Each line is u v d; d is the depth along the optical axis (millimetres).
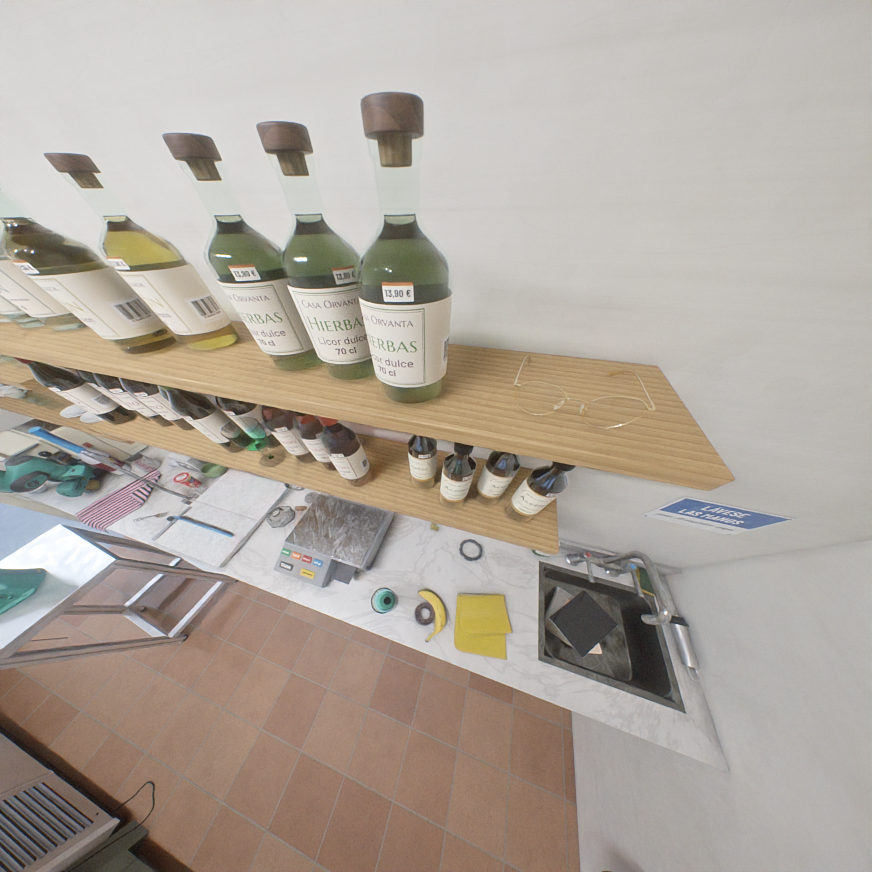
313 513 1016
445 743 1183
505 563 979
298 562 926
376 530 959
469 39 194
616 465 234
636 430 252
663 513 635
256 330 294
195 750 1182
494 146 233
